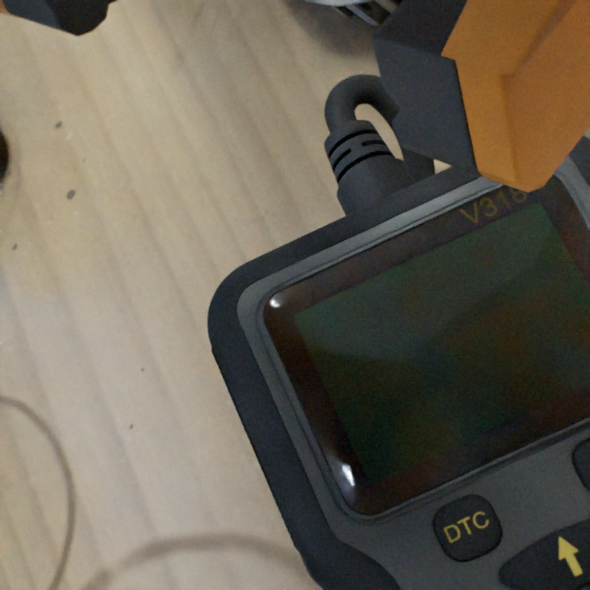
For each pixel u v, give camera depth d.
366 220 0.268
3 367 0.391
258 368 0.261
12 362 0.389
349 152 0.281
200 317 0.358
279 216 0.351
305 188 0.349
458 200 0.266
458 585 0.239
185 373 0.356
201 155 0.369
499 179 0.141
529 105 0.135
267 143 0.359
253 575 0.332
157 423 0.357
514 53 0.125
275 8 0.367
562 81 0.139
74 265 0.385
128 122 0.386
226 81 0.371
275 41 0.365
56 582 0.363
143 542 0.351
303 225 0.347
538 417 0.246
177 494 0.349
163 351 0.362
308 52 0.358
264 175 0.357
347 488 0.248
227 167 0.364
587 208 0.260
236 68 0.370
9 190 0.405
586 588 0.235
